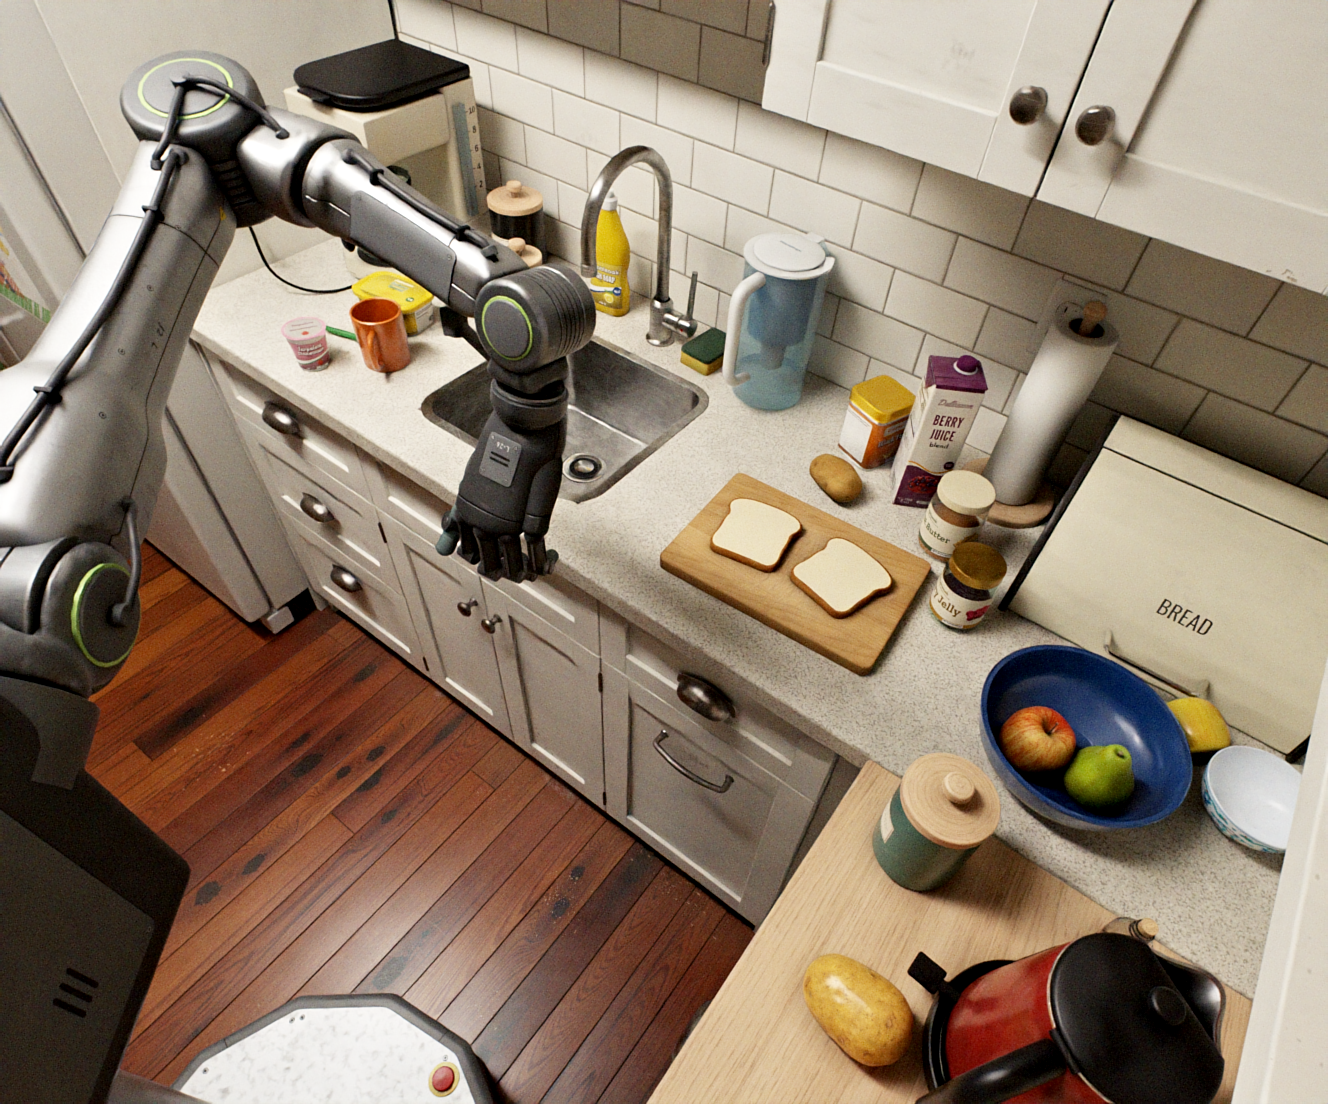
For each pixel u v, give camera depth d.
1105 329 1.020
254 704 1.928
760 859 1.359
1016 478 1.163
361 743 1.881
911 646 1.035
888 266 1.212
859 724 0.953
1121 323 1.063
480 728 1.927
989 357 1.202
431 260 0.625
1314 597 0.917
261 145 0.633
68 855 0.460
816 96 0.812
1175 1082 0.532
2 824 0.409
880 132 0.796
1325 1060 0.304
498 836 1.756
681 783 1.387
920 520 1.191
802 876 0.828
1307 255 0.652
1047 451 1.121
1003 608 1.077
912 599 1.061
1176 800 0.831
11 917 0.416
